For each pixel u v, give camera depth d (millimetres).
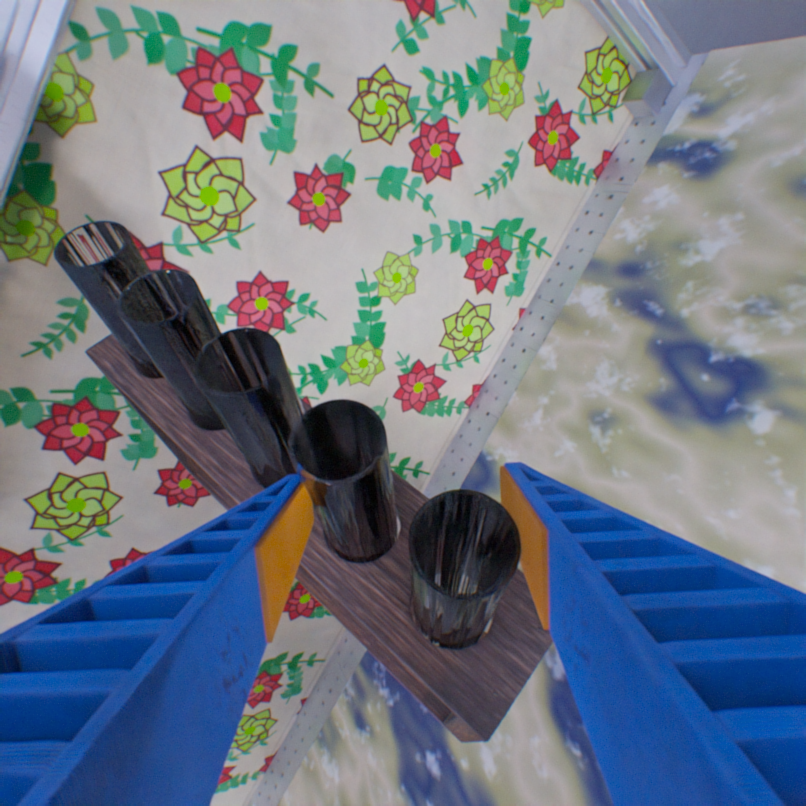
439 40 535
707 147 584
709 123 592
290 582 97
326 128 519
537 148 637
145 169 464
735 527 450
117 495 570
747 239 518
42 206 442
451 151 588
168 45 437
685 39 826
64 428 519
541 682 544
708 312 526
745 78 574
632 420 555
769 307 483
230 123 480
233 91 471
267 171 510
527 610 139
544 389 660
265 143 500
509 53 574
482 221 643
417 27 520
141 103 444
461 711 126
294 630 774
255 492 161
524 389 686
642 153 654
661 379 543
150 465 574
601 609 57
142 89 441
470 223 636
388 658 222
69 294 476
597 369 608
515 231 671
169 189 479
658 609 56
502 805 537
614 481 549
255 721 813
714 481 474
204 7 438
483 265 669
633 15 580
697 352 523
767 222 508
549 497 93
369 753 703
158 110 452
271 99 487
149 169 466
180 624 58
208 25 444
